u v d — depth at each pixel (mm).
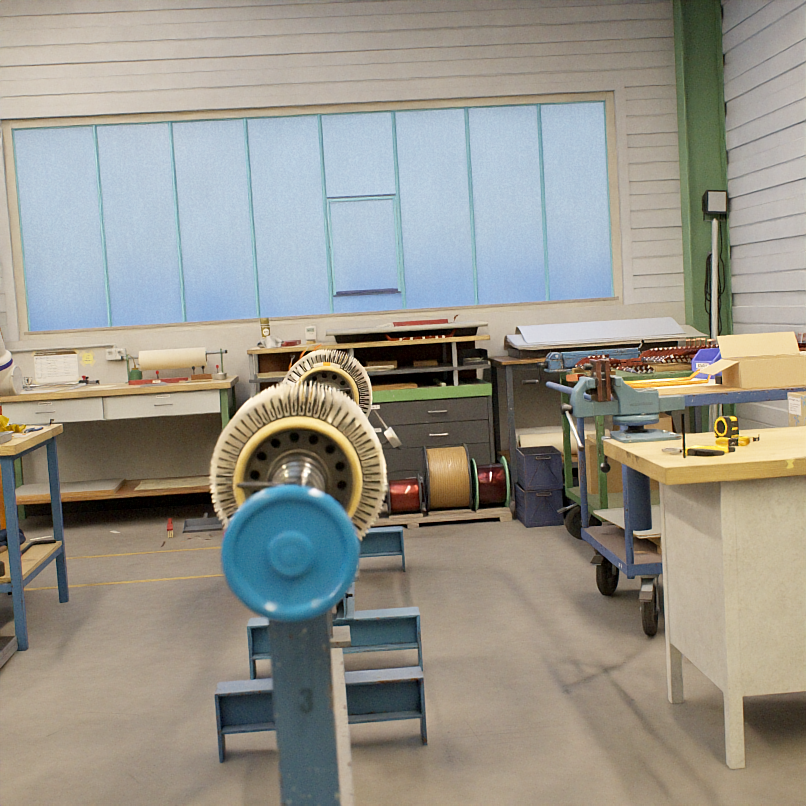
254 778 3425
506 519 7165
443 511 7247
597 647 4499
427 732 3711
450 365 8040
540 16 8446
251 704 3604
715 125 8506
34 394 7544
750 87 7915
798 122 7191
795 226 7327
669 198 8613
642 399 3873
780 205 7539
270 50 8328
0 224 8280
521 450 7284
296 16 8341
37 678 4527
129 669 4573
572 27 8469
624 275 8627
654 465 3269
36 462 8426
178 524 7742
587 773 3319
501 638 4695
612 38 8495
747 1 7869
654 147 8577
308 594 1826
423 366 8118
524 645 4581
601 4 8489
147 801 3306
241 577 1814
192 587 5904
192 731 3845
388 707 3636
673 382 4893
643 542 4937
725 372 4773
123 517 8150
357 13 8370
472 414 7872
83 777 3509
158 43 8269
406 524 7190
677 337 7983
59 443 8427
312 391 3010
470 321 8272
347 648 4347
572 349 8000
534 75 8475
